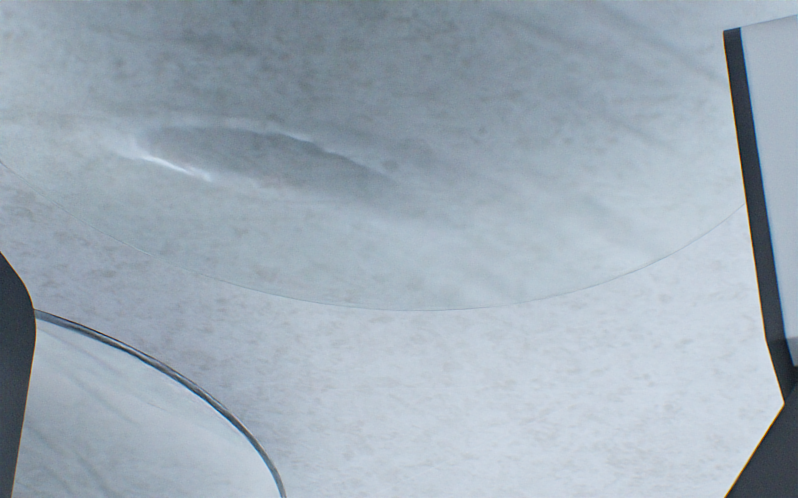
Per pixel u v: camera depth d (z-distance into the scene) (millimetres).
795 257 158
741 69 173
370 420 295
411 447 300
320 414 296
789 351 155
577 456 296
